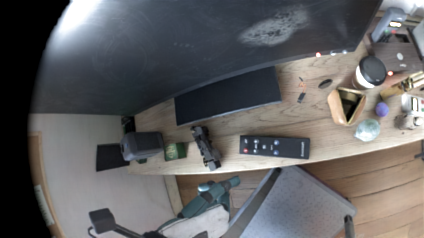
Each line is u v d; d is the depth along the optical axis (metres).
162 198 1.007
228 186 0.232
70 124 0.436
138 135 0.417
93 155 0.568
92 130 0.579
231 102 0.424
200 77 0.337
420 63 0.237
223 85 0.429
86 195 0.467
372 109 0.330
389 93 0.267
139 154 0.407
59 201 0.289
